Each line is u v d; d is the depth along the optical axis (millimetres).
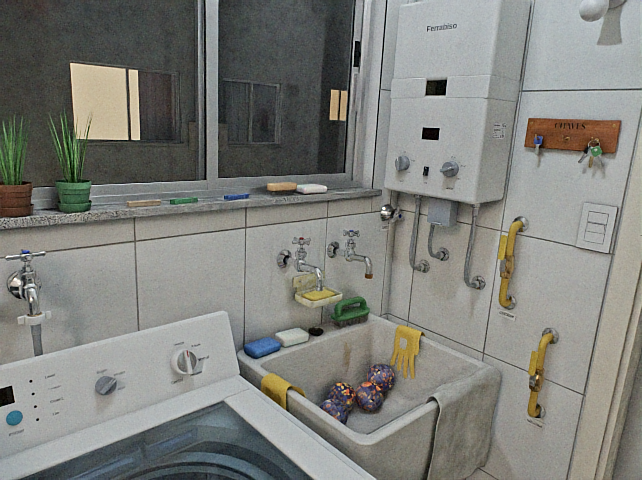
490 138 1294
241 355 1346
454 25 1287
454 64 1301
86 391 952
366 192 1560
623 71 1154
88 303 1066
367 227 1638
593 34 1193
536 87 1311
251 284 1358
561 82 1262
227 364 1154
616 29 1155
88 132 977
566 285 1314
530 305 1398
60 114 1006
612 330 1230
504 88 1288
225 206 1218
